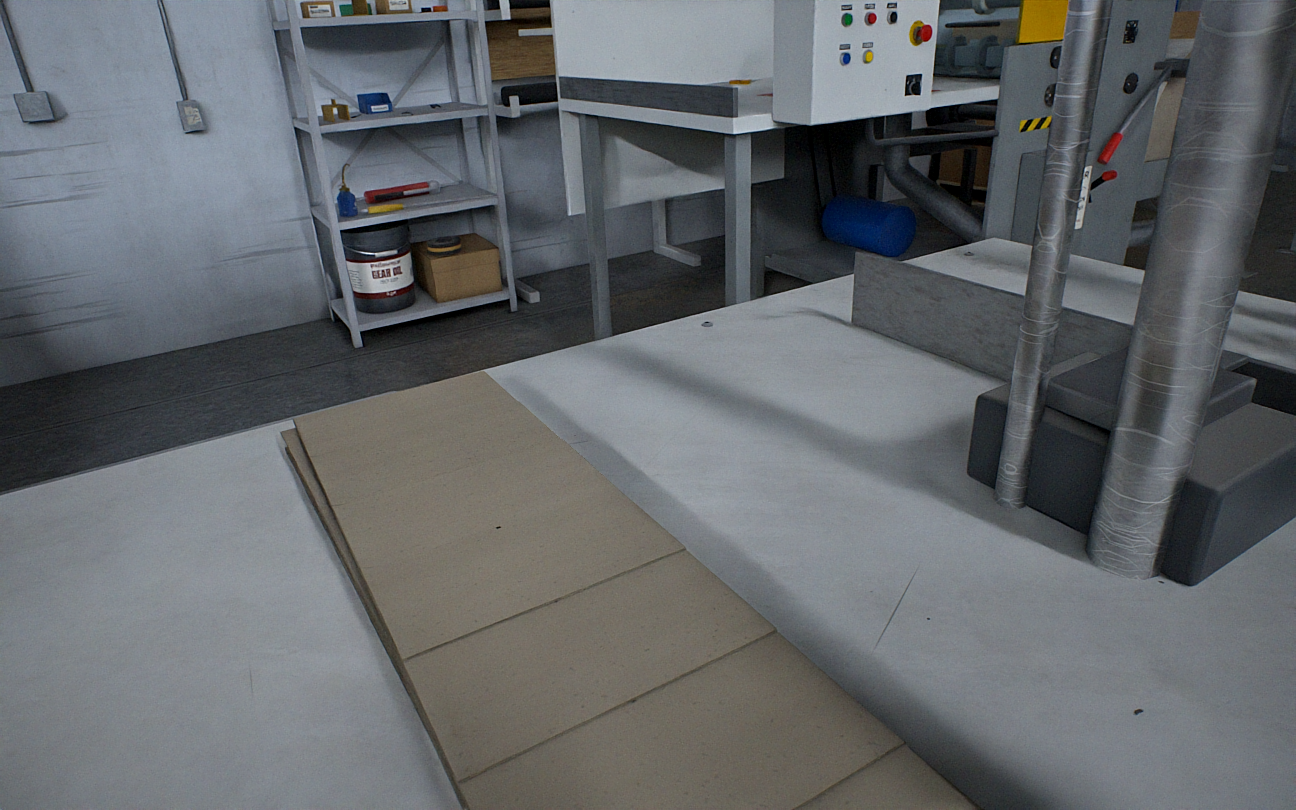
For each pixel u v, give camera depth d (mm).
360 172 3761
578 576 344
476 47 3748
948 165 5503
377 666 332
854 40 1925
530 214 4270
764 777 249
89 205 3263
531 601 331
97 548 420
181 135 3348
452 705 282
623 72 2848
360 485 427
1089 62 324
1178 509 342
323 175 3207
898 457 464
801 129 3721
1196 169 290
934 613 343
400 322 3573
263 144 3515
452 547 370
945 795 240
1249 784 261
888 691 306
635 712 276
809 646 330
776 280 4087
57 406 3101
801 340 635
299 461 468
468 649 308
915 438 483
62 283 3302
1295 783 261
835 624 341
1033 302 369
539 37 3915
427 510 399
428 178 3933
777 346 626
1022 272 764
